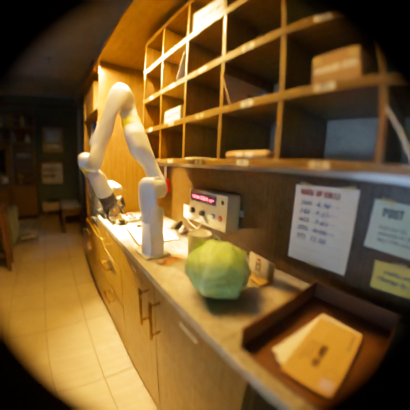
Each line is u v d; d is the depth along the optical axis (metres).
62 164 4.864
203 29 0.664
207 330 0.495
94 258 1.913
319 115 0.569
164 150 1.004
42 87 3.956
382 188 0.522
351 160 0.577
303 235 0.726
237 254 0.594
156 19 0.885
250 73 0.675
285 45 0.443
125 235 1.132
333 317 0.533
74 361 1.220
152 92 1.120
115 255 1.191
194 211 1.104
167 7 0.797
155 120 1.164
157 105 1.129
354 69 0.346
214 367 0.487
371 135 0.526
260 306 0.593
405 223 0.481
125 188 1.603
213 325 0.512
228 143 0.675
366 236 0.564
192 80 0.766
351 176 0.378
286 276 0.770
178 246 1.015
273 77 0.691
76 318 1.626
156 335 0.786
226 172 1.012
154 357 0.841
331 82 0.376
